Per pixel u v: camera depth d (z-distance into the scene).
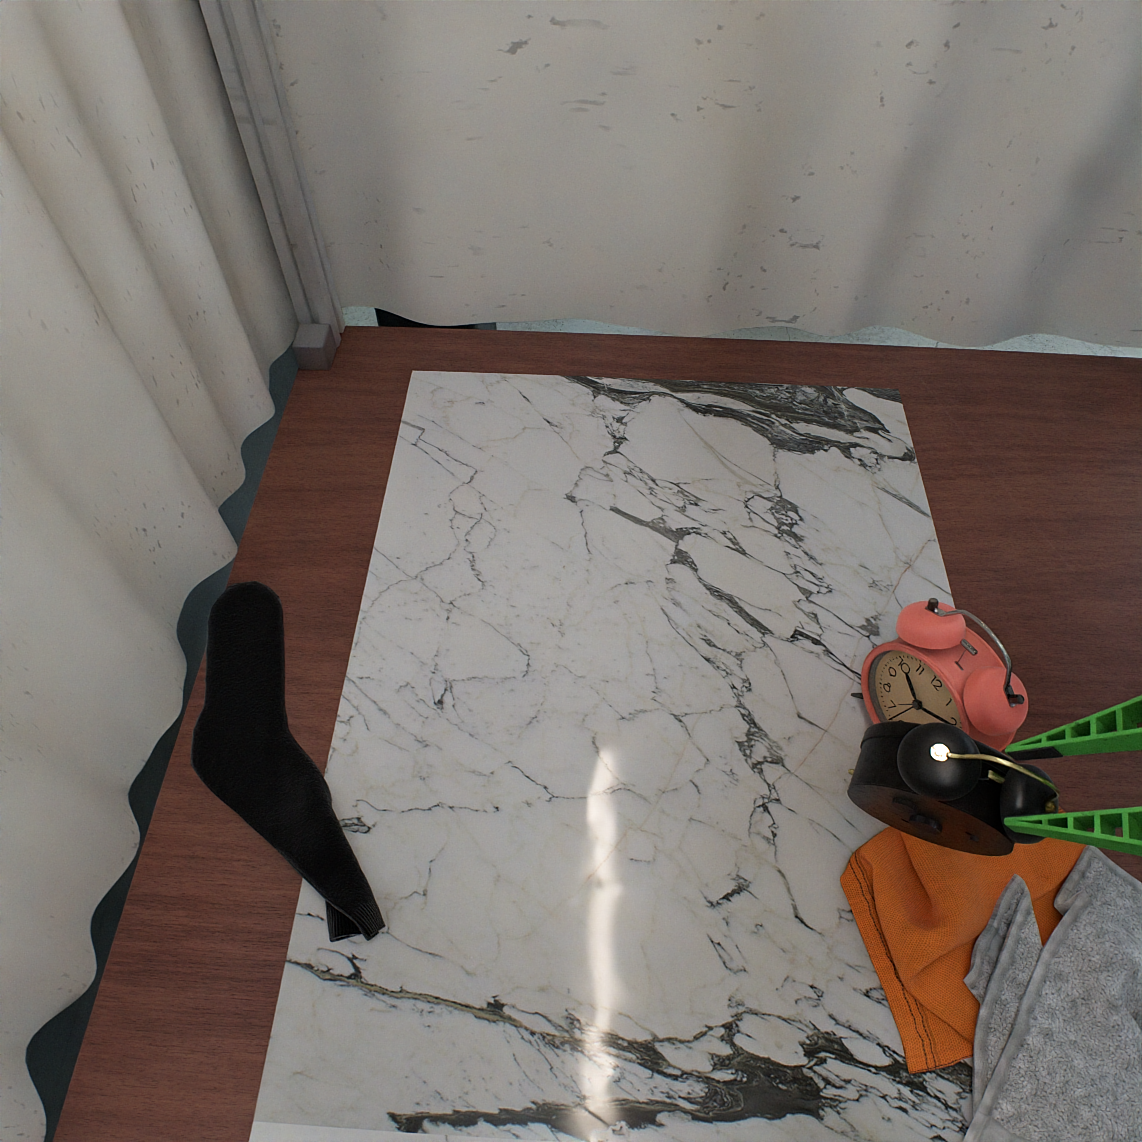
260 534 0.817
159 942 0.604
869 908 0.615
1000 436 0.898
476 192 0.856
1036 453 0.885
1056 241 0.871
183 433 0.751
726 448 0.884
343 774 0.678
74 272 0.534
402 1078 0.556
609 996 0.586
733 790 0.672
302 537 0.815
